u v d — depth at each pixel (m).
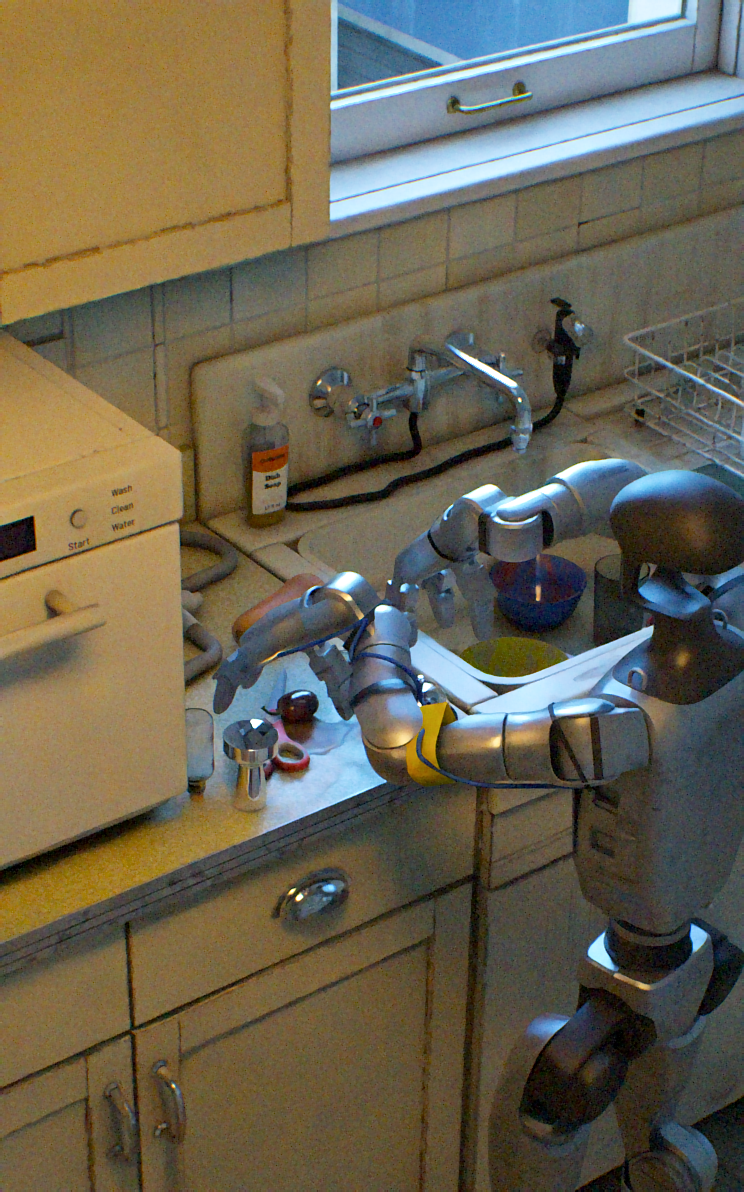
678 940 2.612
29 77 2.277
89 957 2.498
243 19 2.396
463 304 3.178
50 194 2.351
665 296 3.413
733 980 2.798
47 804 2.393
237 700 2.745
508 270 3.246
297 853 2.624
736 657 2.440
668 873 2.479
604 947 2.647
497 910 2.874
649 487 2.345
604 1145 3.261
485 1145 3.085
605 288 3.331
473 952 2.915
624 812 2.451
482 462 3.220
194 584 2.923
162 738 2.449
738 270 3.484
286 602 2.831
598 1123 3.227
